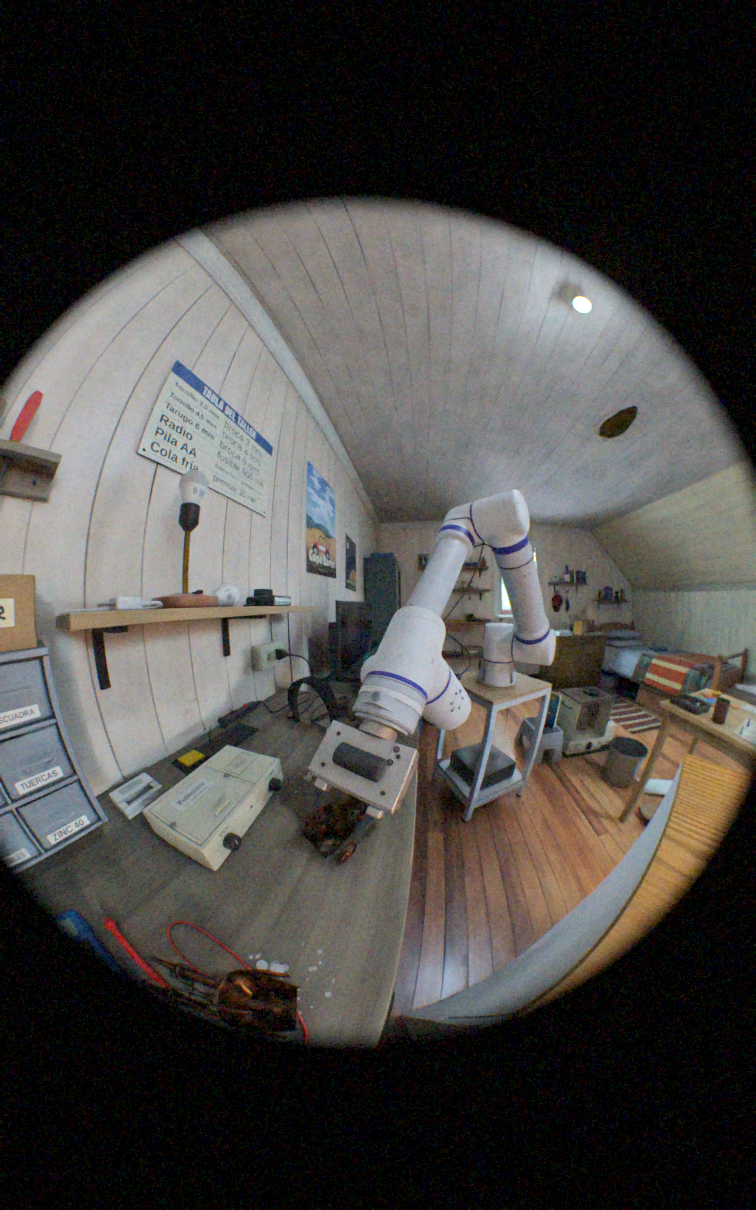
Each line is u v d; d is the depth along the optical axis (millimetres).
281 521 792
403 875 161
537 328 280
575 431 768
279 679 799
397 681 286
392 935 90
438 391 801
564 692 1231
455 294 259
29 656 79
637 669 1356
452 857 627
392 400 905
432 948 253
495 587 2702
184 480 295
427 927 337
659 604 1520
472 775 910
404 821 245
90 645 218
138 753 275
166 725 351
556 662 2189
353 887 149
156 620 224
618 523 1641
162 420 267
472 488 1840
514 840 623
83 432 133
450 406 897
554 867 407
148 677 328
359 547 2018
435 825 827
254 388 504
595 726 1083
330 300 333
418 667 299
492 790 850
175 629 396
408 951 256
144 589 322
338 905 126
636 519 1343
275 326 420
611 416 511
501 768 889
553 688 2210
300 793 304
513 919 272
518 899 343
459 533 598
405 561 3001
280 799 286
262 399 558
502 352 469
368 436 1236
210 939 60
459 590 2692
